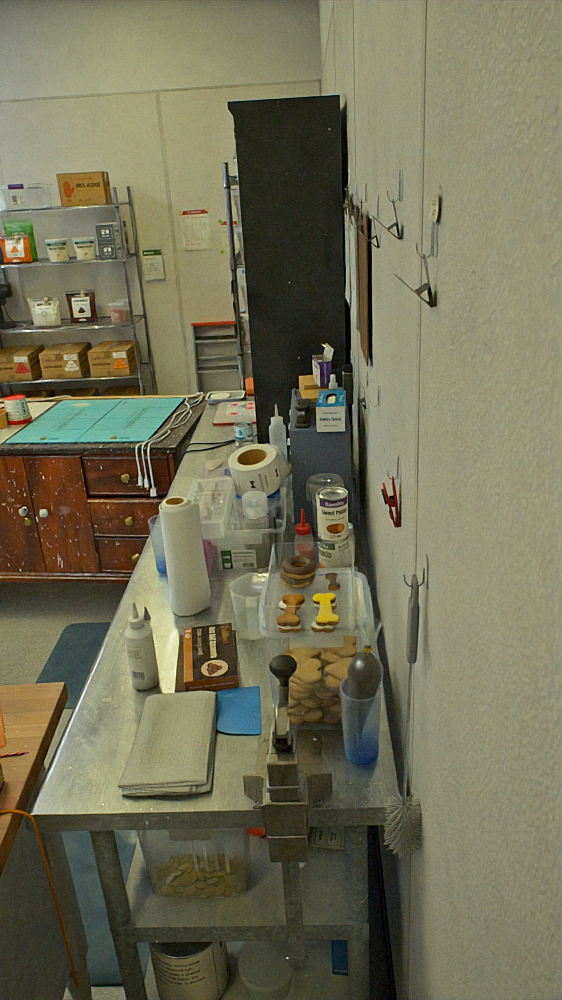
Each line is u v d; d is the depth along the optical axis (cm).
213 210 549.7
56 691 145.2
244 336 363.4
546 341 41.4
